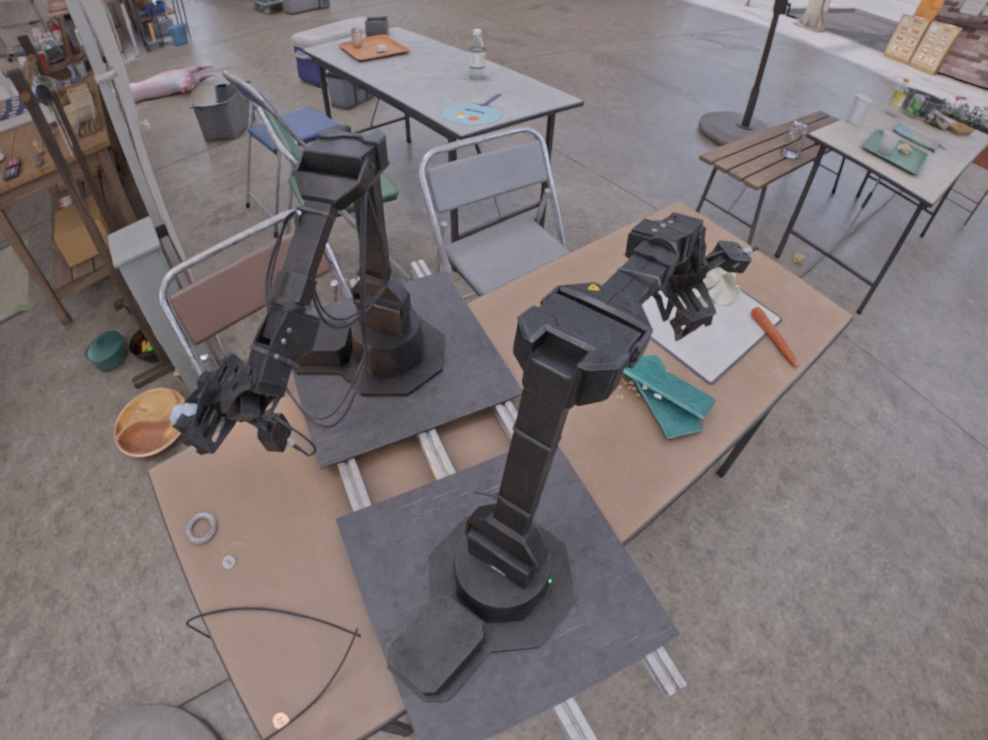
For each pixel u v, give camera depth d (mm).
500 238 1743
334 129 673
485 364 988
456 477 829
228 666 643
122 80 1264
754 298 1187
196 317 1167
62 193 2535
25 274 2334
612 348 424
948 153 1982
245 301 1236
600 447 912
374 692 638
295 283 624
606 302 486
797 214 2253
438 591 697
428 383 955
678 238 598
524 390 455
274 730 590
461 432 929
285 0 5756
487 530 593
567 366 429
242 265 1216
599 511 792
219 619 689
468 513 788
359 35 2390
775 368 1040
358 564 728
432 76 2119
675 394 928
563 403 435
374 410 913
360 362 889
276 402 671
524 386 452
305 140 2297
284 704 616
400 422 897
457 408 919
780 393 995
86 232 2010
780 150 2399
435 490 813
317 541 785
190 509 807
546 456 480
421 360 976
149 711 1057
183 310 1145
